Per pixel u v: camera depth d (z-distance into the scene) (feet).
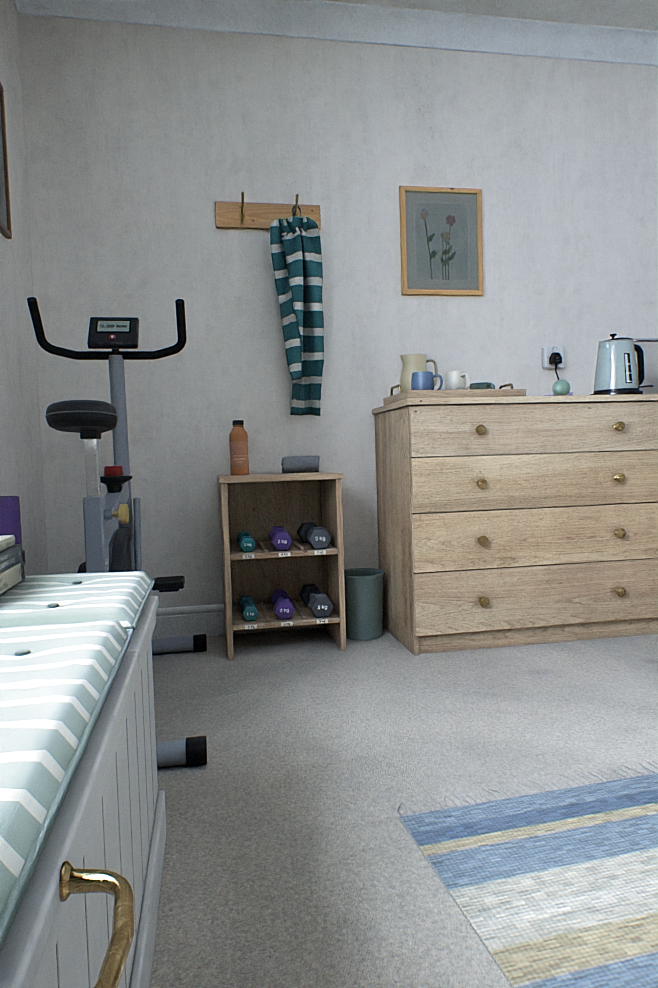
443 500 7.150
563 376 9.024
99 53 7.794
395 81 8.430
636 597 7.617
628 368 7.848
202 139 8.043
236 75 8.080
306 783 4.488
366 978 2.809
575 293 8.999
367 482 8.604
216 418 8.224
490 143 8.689
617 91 8.972
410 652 7.367
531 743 4.996
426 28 8.340
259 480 7.213
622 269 9.105
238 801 4.281
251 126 8.139
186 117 7.999
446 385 7.431
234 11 7.919
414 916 3.173
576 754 4.796
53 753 1.479
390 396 7.779
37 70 7.684
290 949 2.987
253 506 8.257
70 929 1.555
